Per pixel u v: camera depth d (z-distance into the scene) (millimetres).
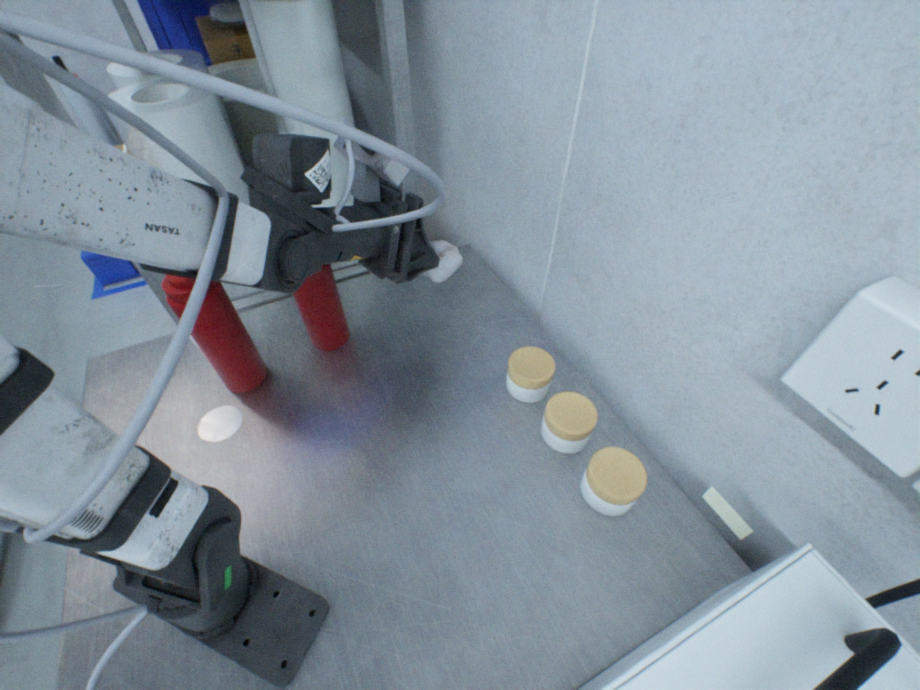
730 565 424
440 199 253
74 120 2227
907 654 253
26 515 211
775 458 379
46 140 183
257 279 327
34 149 179
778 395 357
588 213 492
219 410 545
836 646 256
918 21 218
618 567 423
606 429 525
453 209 845
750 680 246
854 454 318
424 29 700
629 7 359
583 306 563
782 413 359
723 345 388
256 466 496
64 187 195
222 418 538
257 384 565
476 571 422
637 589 410
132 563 286
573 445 489
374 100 1063
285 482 483
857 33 240
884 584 330
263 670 363
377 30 887
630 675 248
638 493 426
